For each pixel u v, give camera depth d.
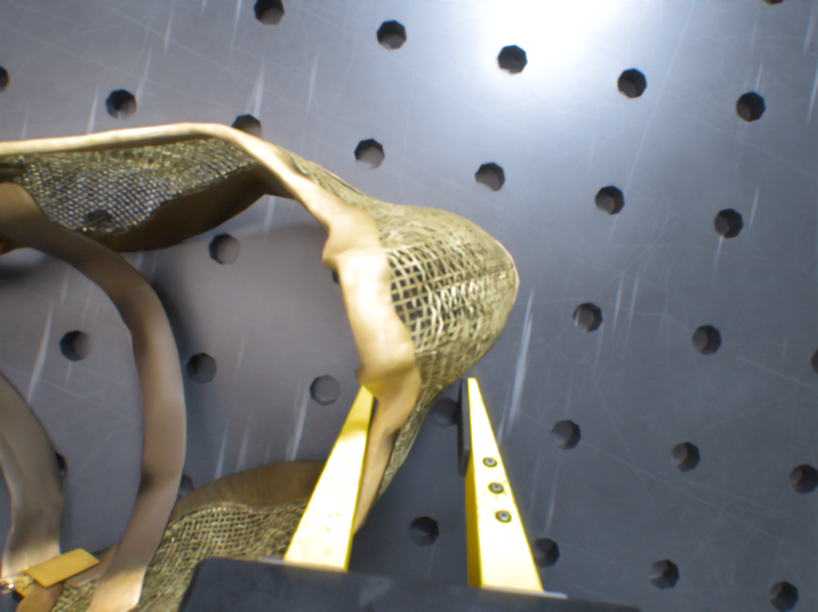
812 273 0.279
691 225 0.277
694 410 0.277
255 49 0.271
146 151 0.197
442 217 0.177
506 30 0.275
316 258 0.272
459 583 0.274
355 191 0.219
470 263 0.161
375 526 0.272
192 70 0.270
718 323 0.278
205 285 0.270
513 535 0.141
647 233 0.277
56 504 0.259
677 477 0.277
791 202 0.279
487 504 0.149
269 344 0.271
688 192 0.277
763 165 0.278
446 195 0.274
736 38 0.278
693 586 0.277
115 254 0.233
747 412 0.278
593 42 0.276
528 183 0.275
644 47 0.277
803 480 0.288
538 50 0.275
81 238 0.219
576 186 0.276
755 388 0.278
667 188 0.277
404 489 0.273
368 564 0.272
